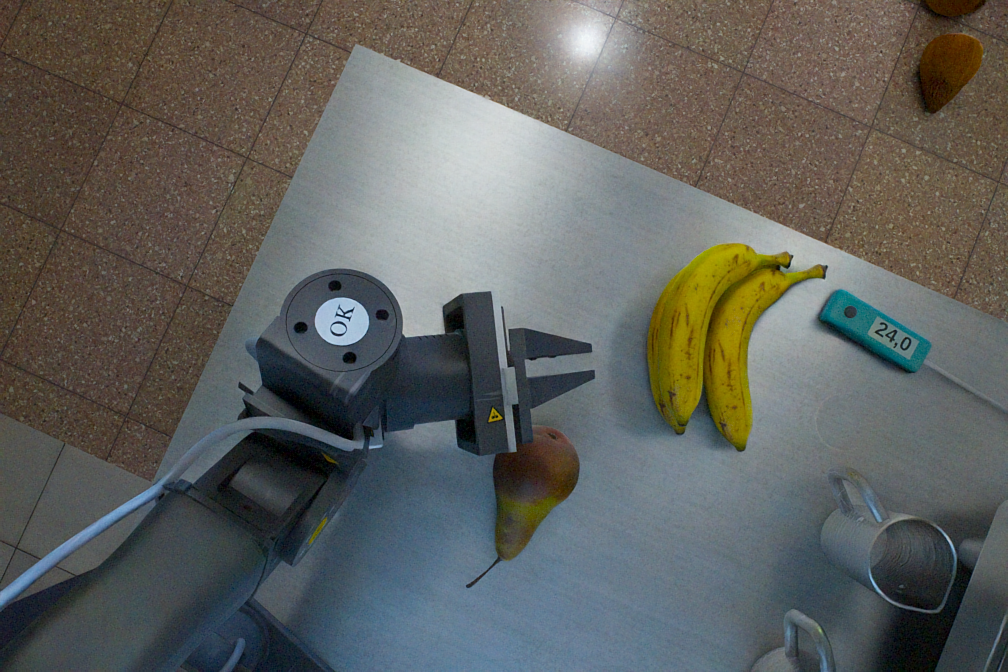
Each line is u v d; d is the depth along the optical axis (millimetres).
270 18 1553
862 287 605
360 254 605
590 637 583
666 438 595
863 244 1521
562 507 591
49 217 1519
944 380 599
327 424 374
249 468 363
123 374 1495
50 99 1538
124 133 1533
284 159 1530
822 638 495
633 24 1554
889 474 593
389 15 1554
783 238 608
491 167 611
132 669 268
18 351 1498
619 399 597
